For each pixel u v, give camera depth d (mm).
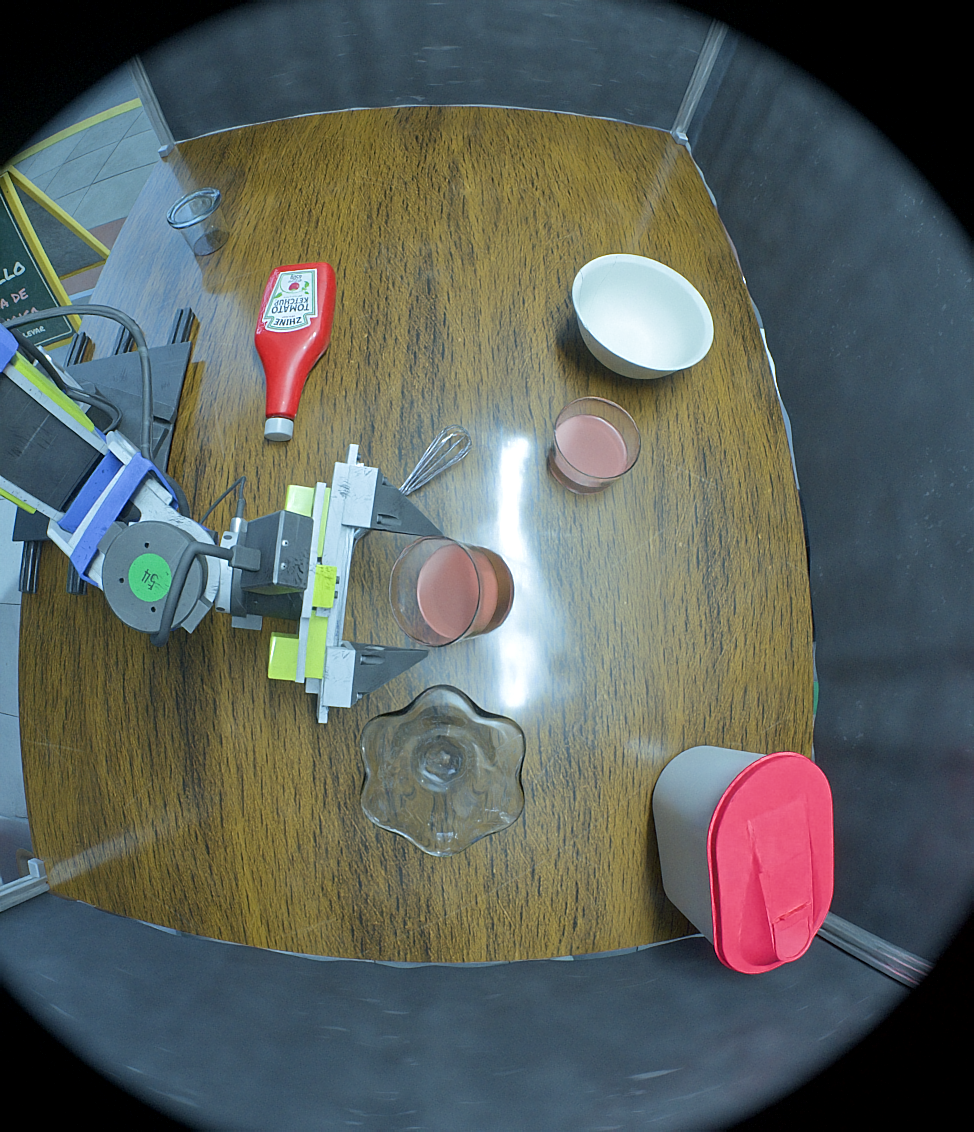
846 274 397
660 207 626
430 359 567
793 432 563
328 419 552
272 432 519
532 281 590
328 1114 211
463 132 645
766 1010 289
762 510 549
